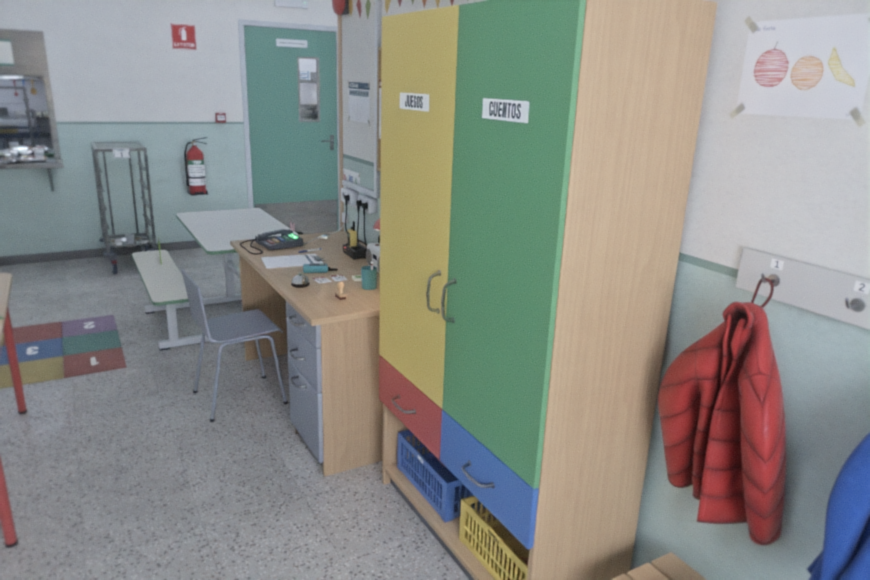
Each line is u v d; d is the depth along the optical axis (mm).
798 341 1530
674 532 1944
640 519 2063
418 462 2736
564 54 1428
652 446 1979
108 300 4818
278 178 6551
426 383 2225
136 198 5952
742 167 1601
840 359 1449
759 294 1583
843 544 1301
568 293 1592
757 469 1471
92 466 2797
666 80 1552
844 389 1450
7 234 5532
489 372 1862
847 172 1387
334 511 2561
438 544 2398
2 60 5168
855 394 1430
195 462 2851
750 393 1477
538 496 1757
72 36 5362
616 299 1684
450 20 1812
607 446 1840
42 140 10458
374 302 2736
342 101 3784
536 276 1614
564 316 1608
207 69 5939
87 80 5502
